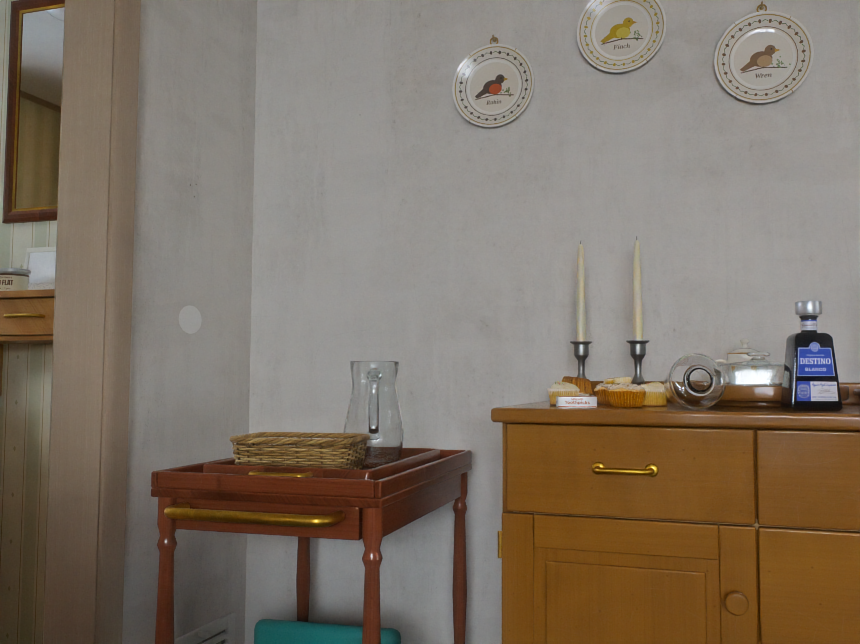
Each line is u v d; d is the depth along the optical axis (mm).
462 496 1889
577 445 1423
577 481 1419
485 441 2003
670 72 1924
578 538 1413
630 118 1946
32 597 2379
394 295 2099
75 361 1702
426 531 2033
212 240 2056
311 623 1675
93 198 1715
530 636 1427
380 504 1349
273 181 2226
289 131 2221
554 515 1431
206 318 2027
